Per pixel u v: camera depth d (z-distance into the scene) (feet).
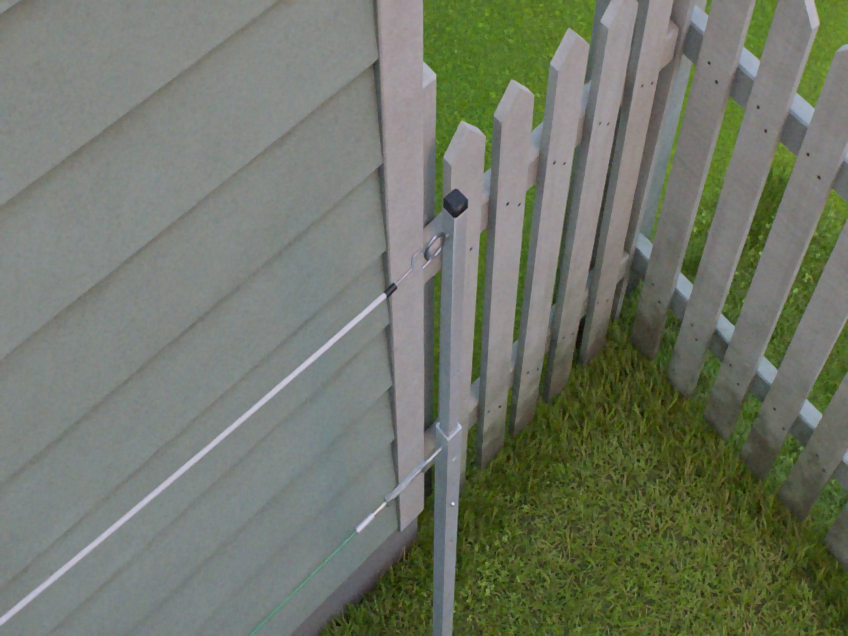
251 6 3.766
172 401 4.793
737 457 8.308
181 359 4.687
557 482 8.320
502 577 8.064
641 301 8.328
